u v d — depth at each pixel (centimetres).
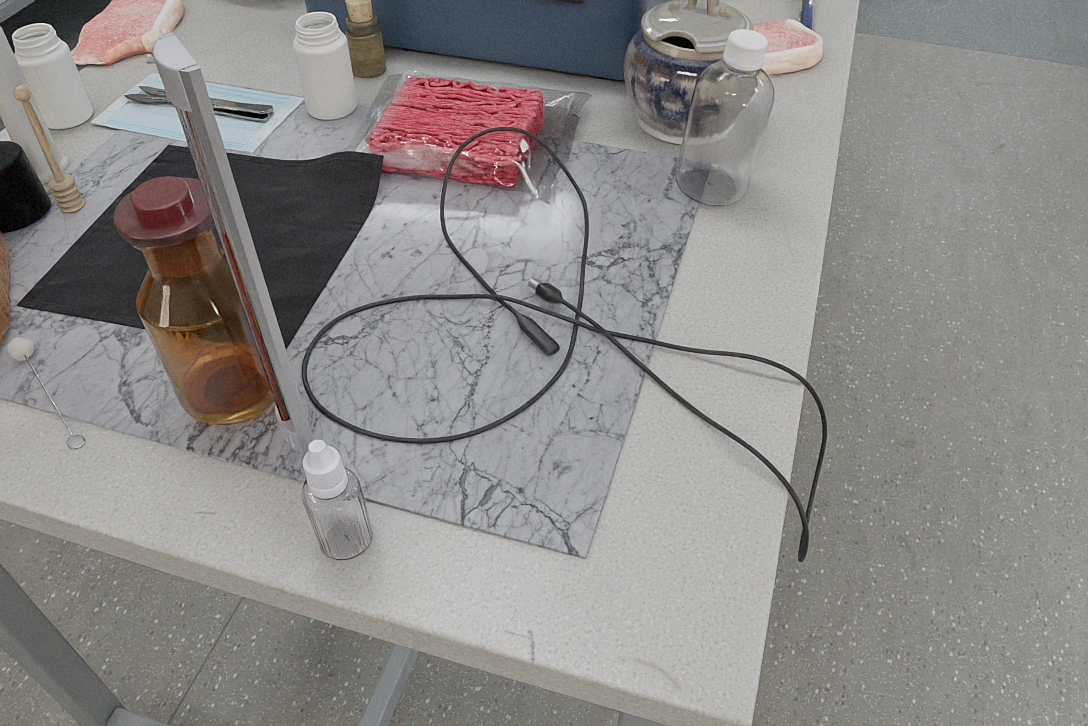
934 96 238.6
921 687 126.3
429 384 59.2
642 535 51.4
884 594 136.6
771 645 131.1
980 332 176.1
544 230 70.4
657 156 77.4
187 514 52.4
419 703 125.3
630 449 55.7
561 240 69.5
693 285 66.2
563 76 87.5
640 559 50.3
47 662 93.3
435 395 58.5
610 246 69.0
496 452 55.3
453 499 52.9
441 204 71.3
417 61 89.8
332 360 60.7
